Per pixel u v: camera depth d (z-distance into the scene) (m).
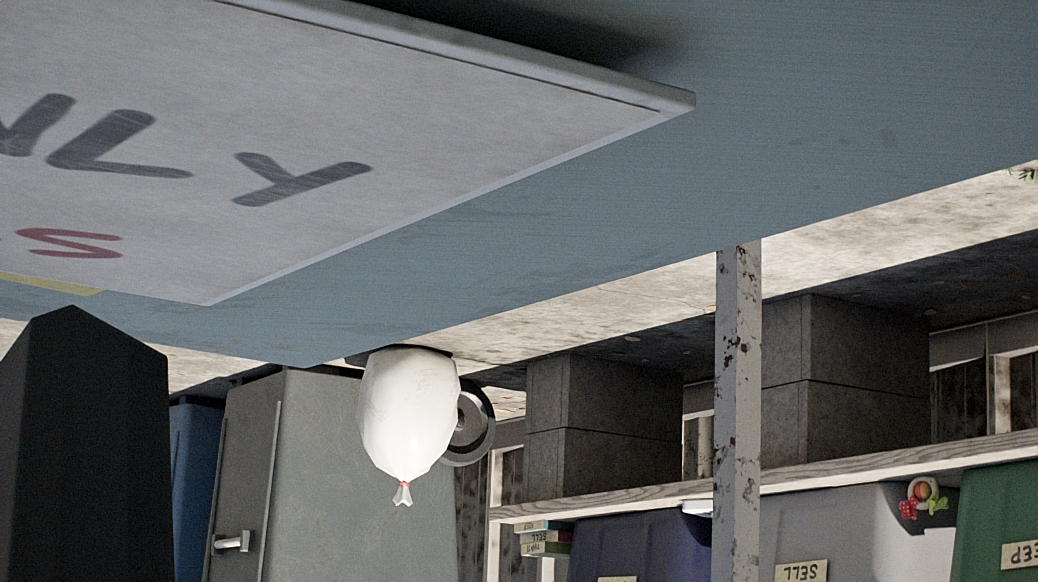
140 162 0.396
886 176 0.422
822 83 0.363
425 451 4.561
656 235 0.484
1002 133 0.387
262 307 0.590
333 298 0.573
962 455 3.349
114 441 0.100
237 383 5.192
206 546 5.112
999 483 3.386
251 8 0.302
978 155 0.403
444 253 0.511
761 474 3.836
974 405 4.094
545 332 4.402
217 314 0.604
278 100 0.349
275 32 0.311
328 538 4.770
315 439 4.822
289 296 0.573
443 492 4.990
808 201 0.446
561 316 4.219
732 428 1.304
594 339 4.462
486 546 5.700
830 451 3.850
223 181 0.408
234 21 0.307
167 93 0.347
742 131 0.395
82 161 0.397
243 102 0.351
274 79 0.336
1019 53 0.339
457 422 4.998
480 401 5.060
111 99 0.352
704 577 4.170
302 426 4.811
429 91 0.339
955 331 4.144
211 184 0.411
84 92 0.348
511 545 5.629
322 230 0.449
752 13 0.328
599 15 0.333
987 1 0.315
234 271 0.500
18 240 0.475
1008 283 3.742
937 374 4.207
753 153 0.410
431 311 0.586
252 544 4.801
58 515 0.090
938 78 0.356
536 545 4.655
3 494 0.094
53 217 0.448
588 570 4.473
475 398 5.058
